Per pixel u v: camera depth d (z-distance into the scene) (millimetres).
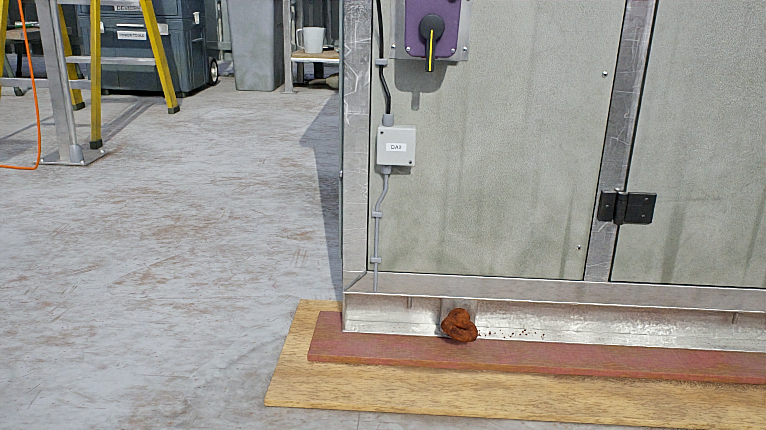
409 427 886
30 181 1905
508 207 980
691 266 999
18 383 957
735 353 1045
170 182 1933
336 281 1317
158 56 2767
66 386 953
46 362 1011
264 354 1050
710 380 987
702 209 965
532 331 1087
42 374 981
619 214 956
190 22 3297
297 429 875
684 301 1021
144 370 998
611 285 1017
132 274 1322
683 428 900
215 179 1975
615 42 886
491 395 940
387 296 1087
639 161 944
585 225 984
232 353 1050
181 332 1109
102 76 3300
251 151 2317
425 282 1032
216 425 879
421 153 957
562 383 973
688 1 863
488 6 878
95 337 1086
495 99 922
